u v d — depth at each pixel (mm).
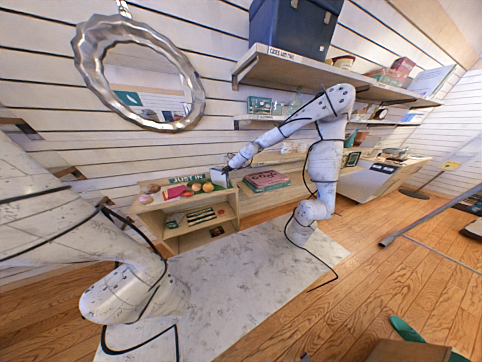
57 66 429
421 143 2096
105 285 191
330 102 300
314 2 435
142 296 206
